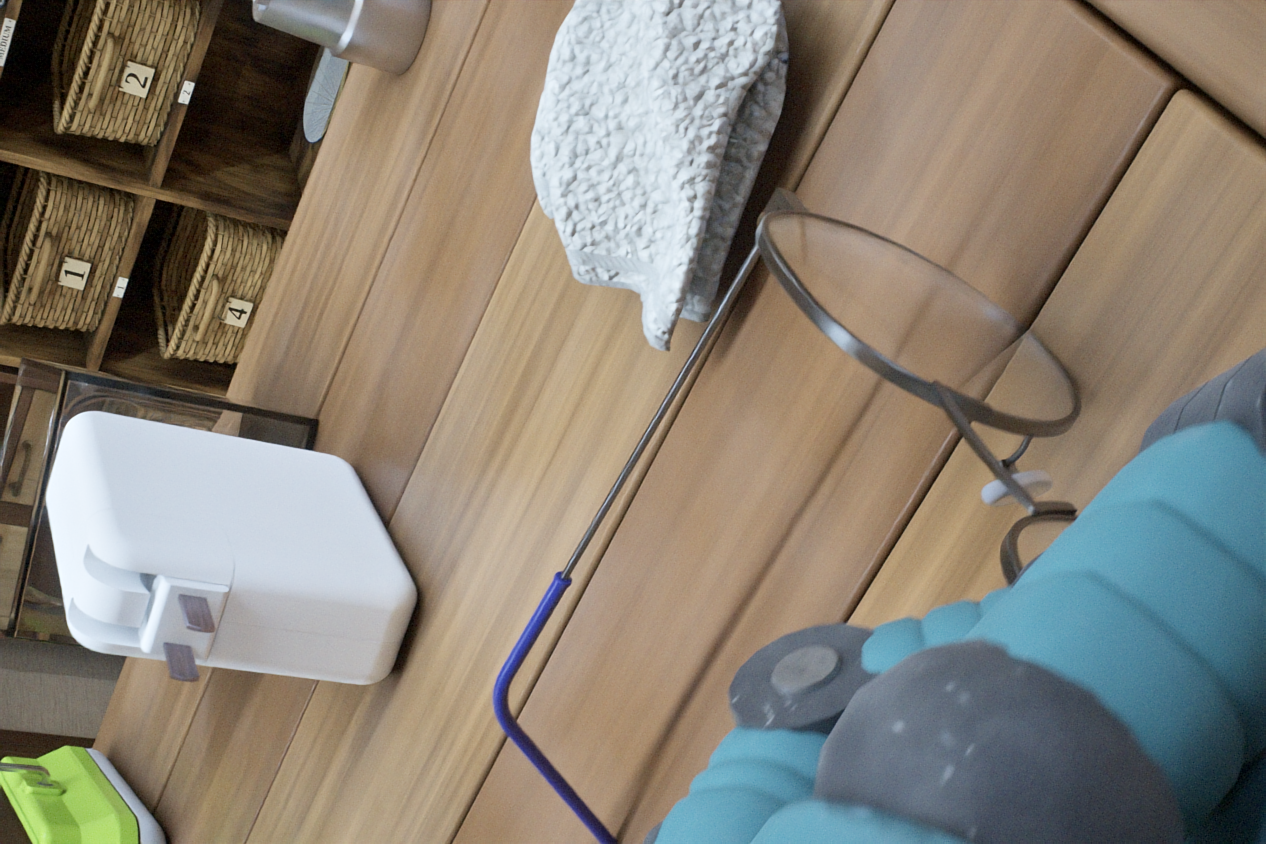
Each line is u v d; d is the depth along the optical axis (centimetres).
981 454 19.2
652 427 26.4
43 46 291.0
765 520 29.4
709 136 29.6
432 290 45.3
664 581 31.9
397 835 40.4
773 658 12.4
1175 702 8.5
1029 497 18.7
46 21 288.8
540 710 35.3
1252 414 9.3
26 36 289.2
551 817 34.0
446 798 38.4
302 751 47.2
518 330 39.9
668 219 30.5
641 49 29.7
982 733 8.2
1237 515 9.0
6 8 247.3
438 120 47.5
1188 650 8.7
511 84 43.2
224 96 305.7
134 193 277.9
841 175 29.3
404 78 50.6
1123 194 23.2
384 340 47.8
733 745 11.8
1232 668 8.7
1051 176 24.6
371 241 50.4
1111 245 23.2
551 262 39.0
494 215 42.6
